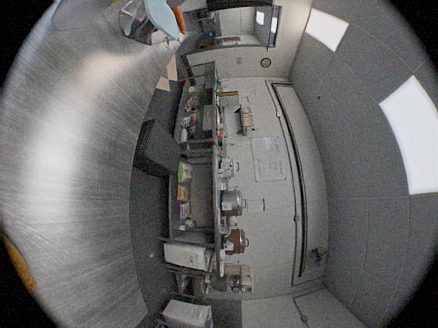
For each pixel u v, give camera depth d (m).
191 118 1.831
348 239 0.958
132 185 0.968
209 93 1.860
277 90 2.466
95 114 0.124
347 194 1.182
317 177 1.814
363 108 0.754
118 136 0.188
